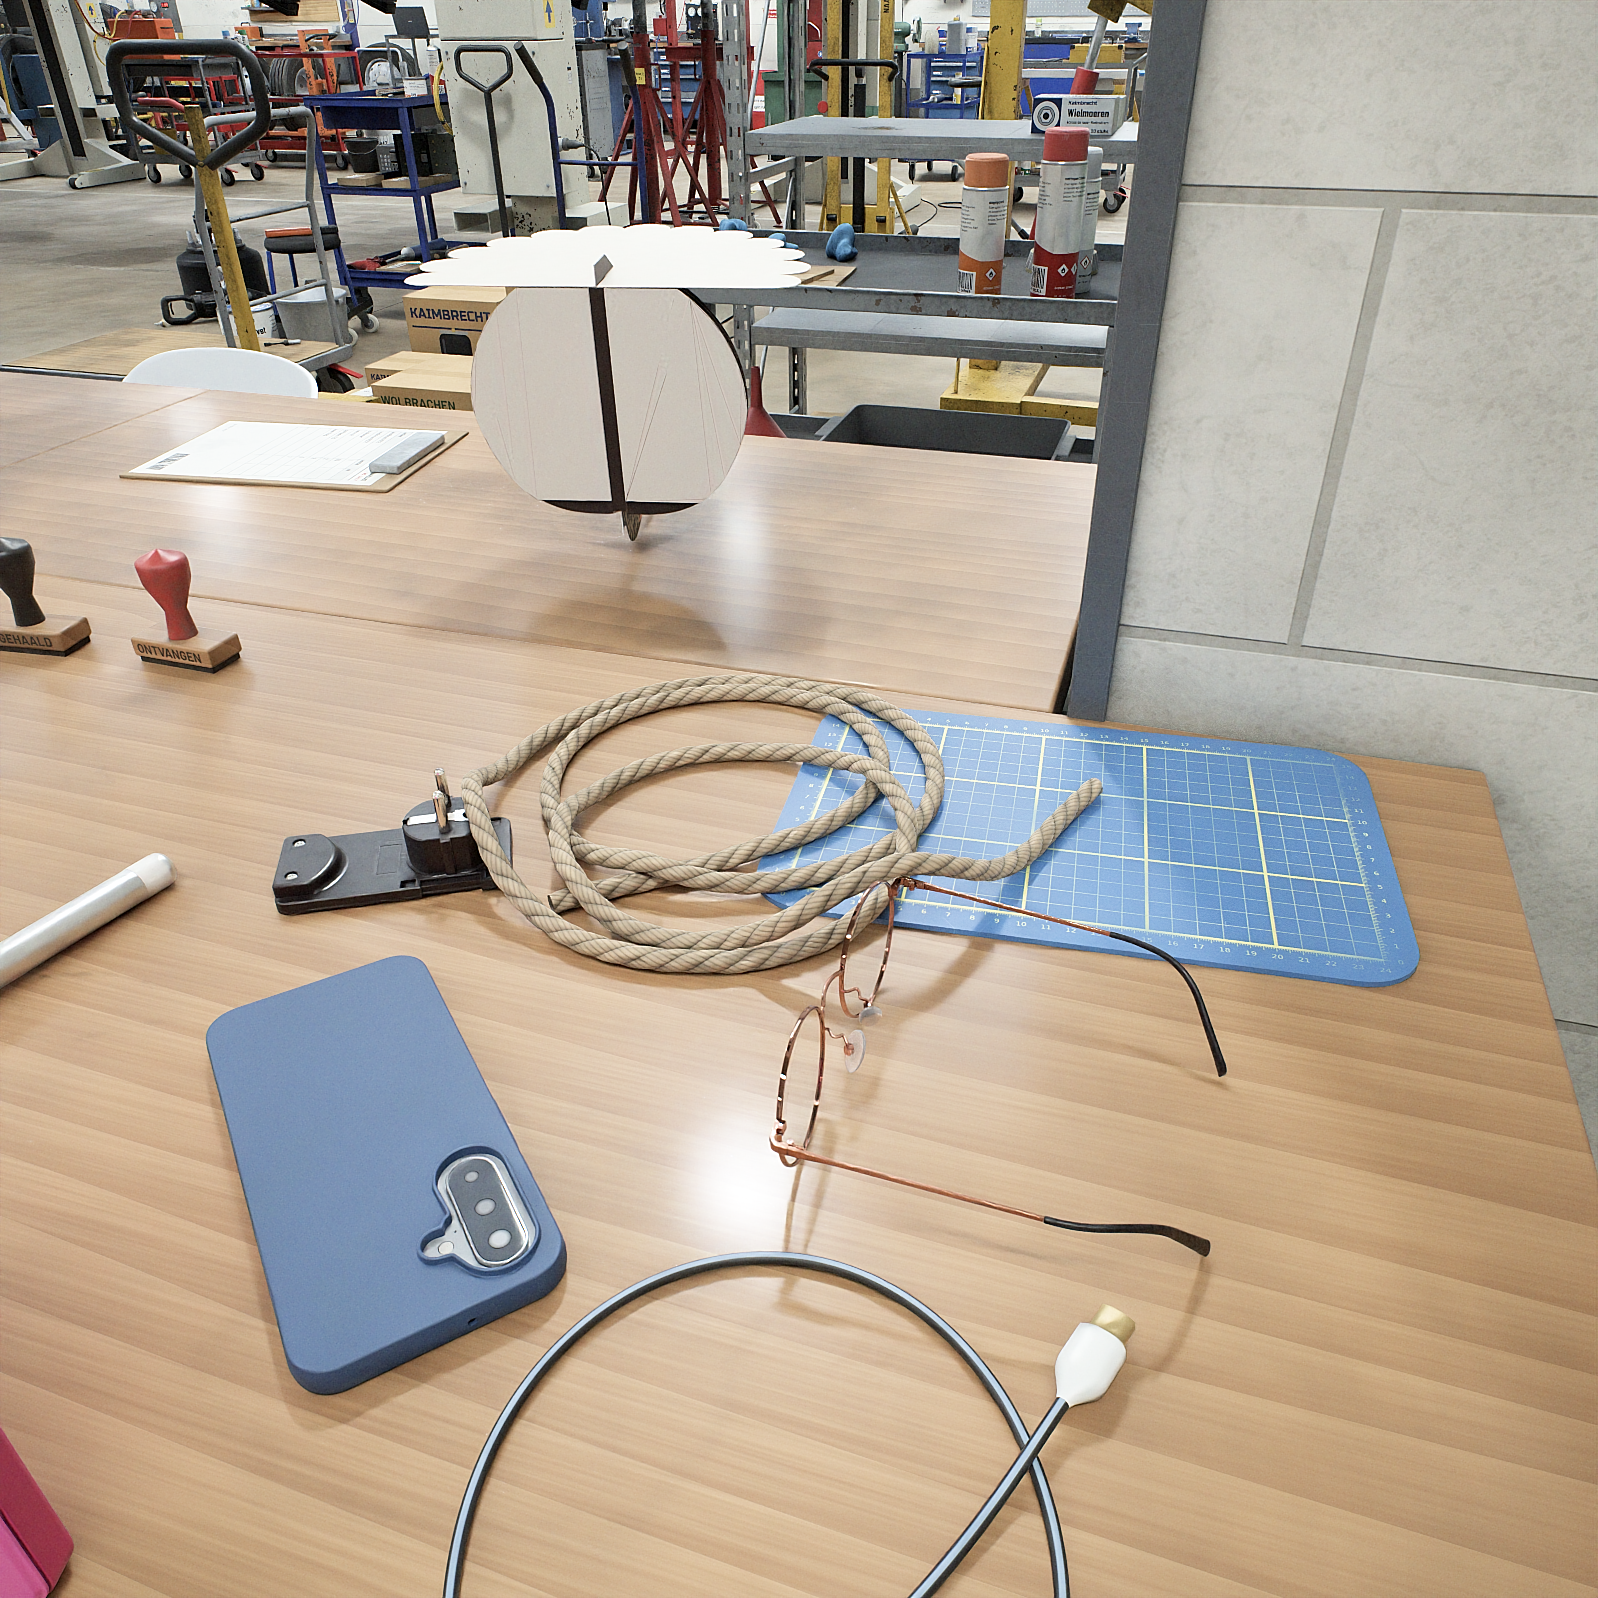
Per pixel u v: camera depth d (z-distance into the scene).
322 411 1.156
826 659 0.714
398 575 0.823
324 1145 0.398
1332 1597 0.294
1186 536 0.592
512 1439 0.328
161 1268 0.373
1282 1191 0.394
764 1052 0.448
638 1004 0.470
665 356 0.762
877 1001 0.470
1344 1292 0.363
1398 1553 0.302
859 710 0.657
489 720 0.656
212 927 0.510
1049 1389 0.338
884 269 2.122
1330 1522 0.308
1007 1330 0.354
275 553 0.858
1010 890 0.523
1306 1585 0.296
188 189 10.175
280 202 9.468
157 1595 0.296
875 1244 0.378
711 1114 0.423
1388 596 0.579
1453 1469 0.319
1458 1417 0.331
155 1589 0.297
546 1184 0.398
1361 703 0.610
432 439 1.043
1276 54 0.484
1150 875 0.532
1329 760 0.611
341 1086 0.419
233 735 0.645
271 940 0.503
